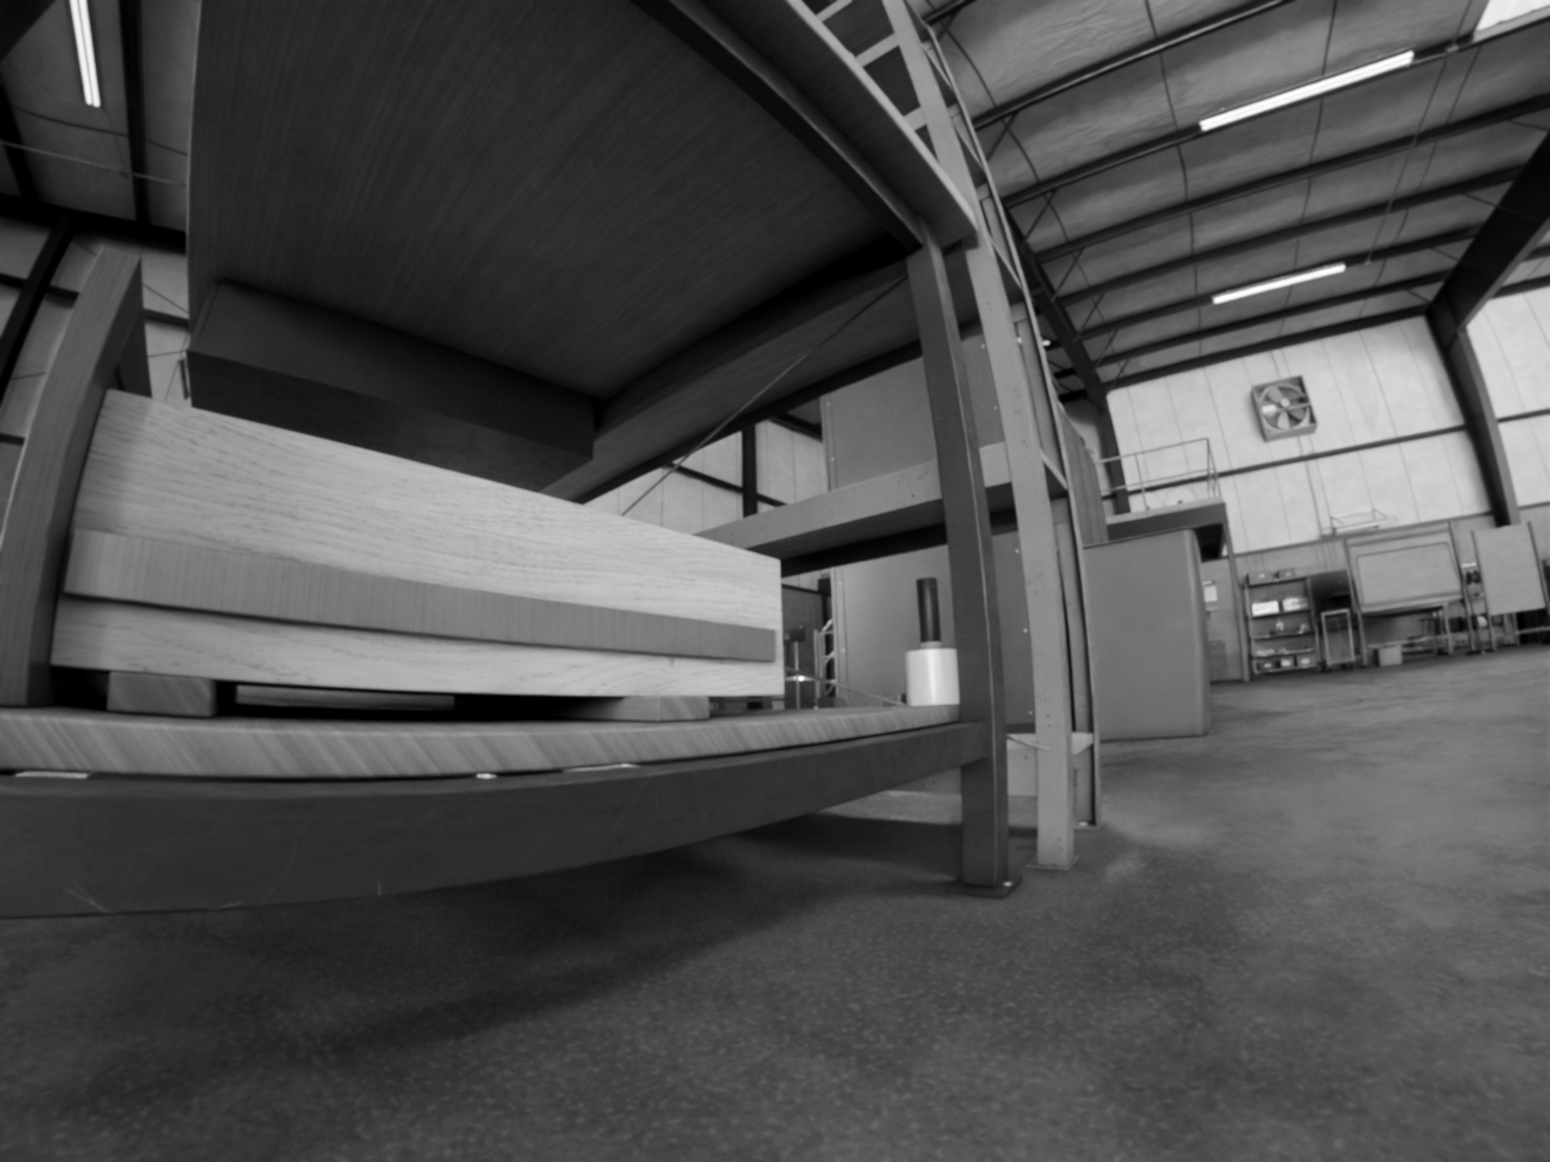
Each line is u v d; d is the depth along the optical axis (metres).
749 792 0.289
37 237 2.944
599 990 0.351
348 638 0.245
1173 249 6.473
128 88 2.352
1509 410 5.363
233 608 0.198
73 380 0.131
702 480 10.379
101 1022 0.172
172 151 3.191
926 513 0.914
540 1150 0.183
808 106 0.481
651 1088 0.241
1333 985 0.213
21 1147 0.088
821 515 0.862
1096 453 11.467
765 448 11.852
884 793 1.185
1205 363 9.649
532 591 0.334
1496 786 0.410
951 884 0.547
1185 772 1.006
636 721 0.372
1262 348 8.766
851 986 0.357
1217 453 9.602
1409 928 0.233
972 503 0.588
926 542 0.988
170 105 2.761
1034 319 0.865
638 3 0.334
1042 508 0.632
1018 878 0.538
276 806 0.135
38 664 0.125
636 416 1.329
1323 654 7.727
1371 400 7.303
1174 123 4.256
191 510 0.189
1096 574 1.851
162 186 3.490
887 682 2.349
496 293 0.785
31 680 0.119
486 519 0.314
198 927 0.320
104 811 0.096
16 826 0.077
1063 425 3.249
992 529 0.905
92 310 0.134
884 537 1.048
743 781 0.287
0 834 0.074
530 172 0.566
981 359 2.185
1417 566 5.088
